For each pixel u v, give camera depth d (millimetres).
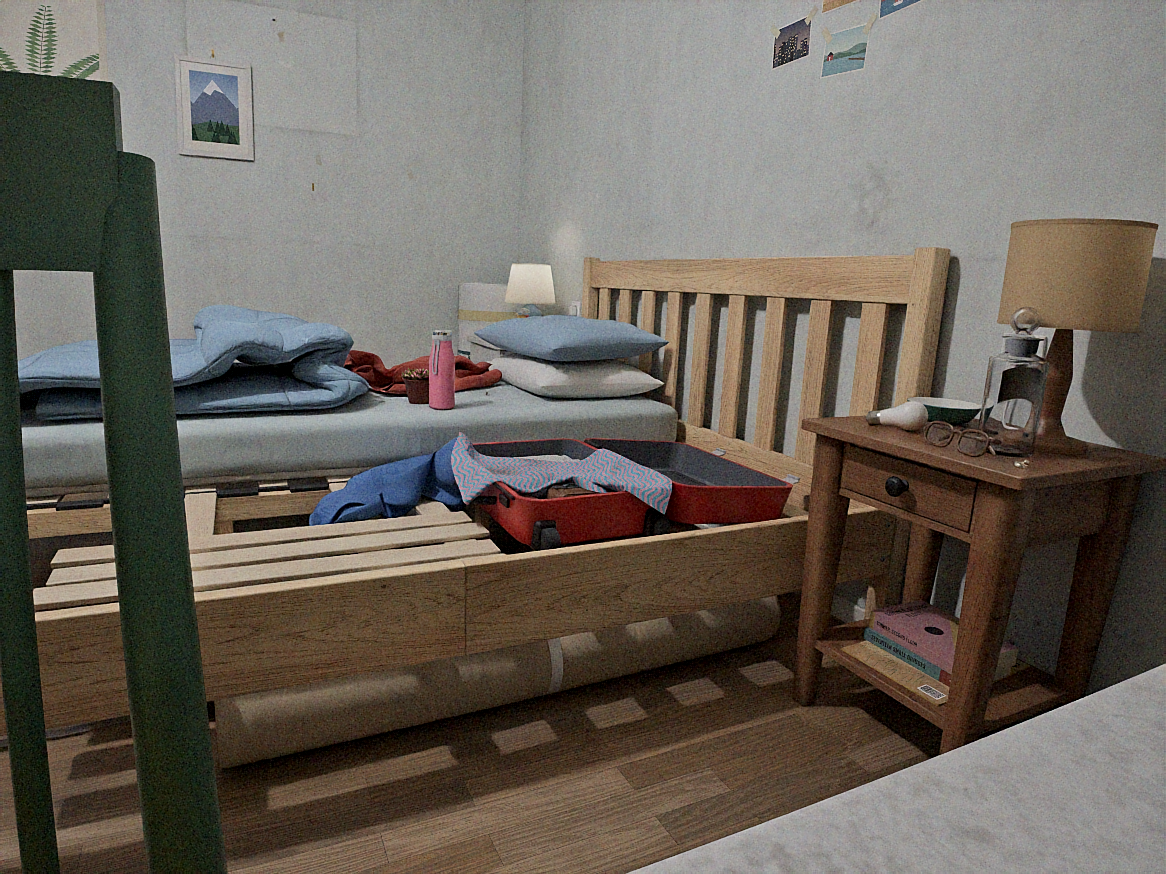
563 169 3174
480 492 1480
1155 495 1155
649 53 2480
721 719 1360
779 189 1934
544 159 3358
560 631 1237
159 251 304
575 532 1422
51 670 900
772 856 81
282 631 1024
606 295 2767
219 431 1699
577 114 3017
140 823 1021
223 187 3082
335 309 3401
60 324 2925
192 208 3048
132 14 2799
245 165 3101
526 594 1191
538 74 3367
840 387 1780
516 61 3517
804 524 1443
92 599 1094
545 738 1279
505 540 2263
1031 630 1363
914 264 1484
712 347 2254
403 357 3594
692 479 1951
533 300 3066
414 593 1102
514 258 3736
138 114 2885
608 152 2791
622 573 1268
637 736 1297
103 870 933
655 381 2329
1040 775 97
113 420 295
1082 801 91
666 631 1464
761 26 1954
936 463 1069
